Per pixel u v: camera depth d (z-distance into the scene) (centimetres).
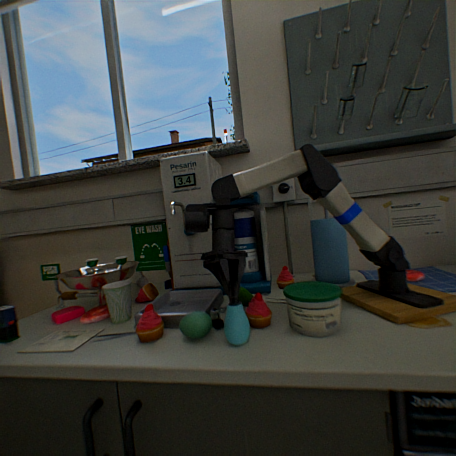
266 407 41.1
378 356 38.1
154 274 114.5
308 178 56.3
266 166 54.3
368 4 88.4
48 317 75.3
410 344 40.5
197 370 40.0
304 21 93.0
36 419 51.3
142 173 112.6
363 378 34.9
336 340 44.2
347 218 55.9
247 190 53.5
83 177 115.5
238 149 96.8
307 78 94.0
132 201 109.5
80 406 48.9
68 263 123.8
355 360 37.7
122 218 111.0
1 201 129.9
